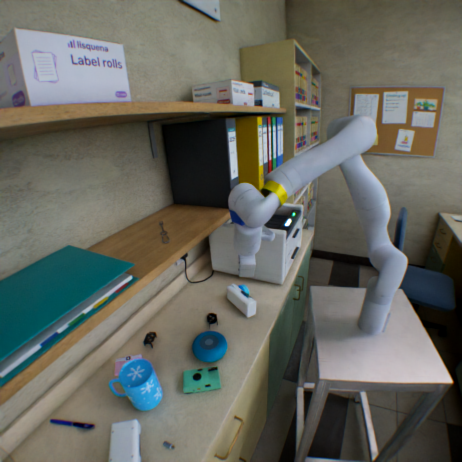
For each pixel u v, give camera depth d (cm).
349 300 99.4
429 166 204.7
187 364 77.8
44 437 55.0
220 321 95.0
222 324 93.5
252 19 144.4
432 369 65.4
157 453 53.1
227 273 125.0
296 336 177.9
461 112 174.4
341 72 206.3
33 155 53.1
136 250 66.7
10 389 30.1
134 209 86.0
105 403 65.5
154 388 63.2
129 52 71.4
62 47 35.3
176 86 94.3
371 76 196.6
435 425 115.6
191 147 87.7
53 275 49.8
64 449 52.7
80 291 44.0
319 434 124.6
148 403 62.6
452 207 208.0
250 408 88.2
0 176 47.3
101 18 60.0
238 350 81.8
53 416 60.8
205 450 53.6
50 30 49.2
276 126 124.6
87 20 56.7
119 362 78.2
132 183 83.3
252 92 101.8
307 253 158.6
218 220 82.3
